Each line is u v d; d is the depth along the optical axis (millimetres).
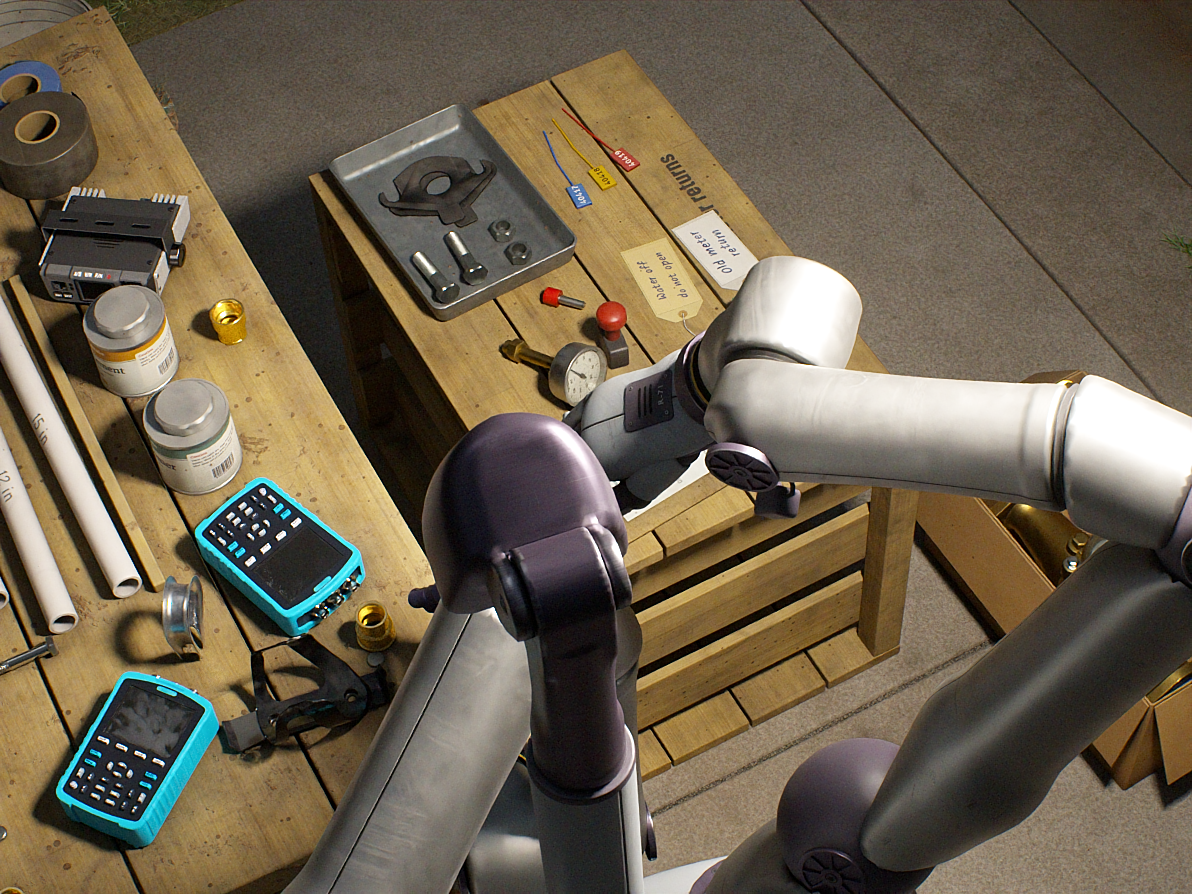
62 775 1711
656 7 3342
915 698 2592
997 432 1169
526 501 942
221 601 1807
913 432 1193
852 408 1211
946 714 1298
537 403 2299
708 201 2463
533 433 946
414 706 1278
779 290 1271
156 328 1897
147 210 2021
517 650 1270
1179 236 3029
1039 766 1271
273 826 1678
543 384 2314
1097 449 1140
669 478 1415
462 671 1270
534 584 903
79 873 1657
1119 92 3215
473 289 2394
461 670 1270
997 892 2432
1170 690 2475
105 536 1819
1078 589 1211
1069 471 1146
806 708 2591
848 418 1211
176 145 2133
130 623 1796
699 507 2211
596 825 1050
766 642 2524
